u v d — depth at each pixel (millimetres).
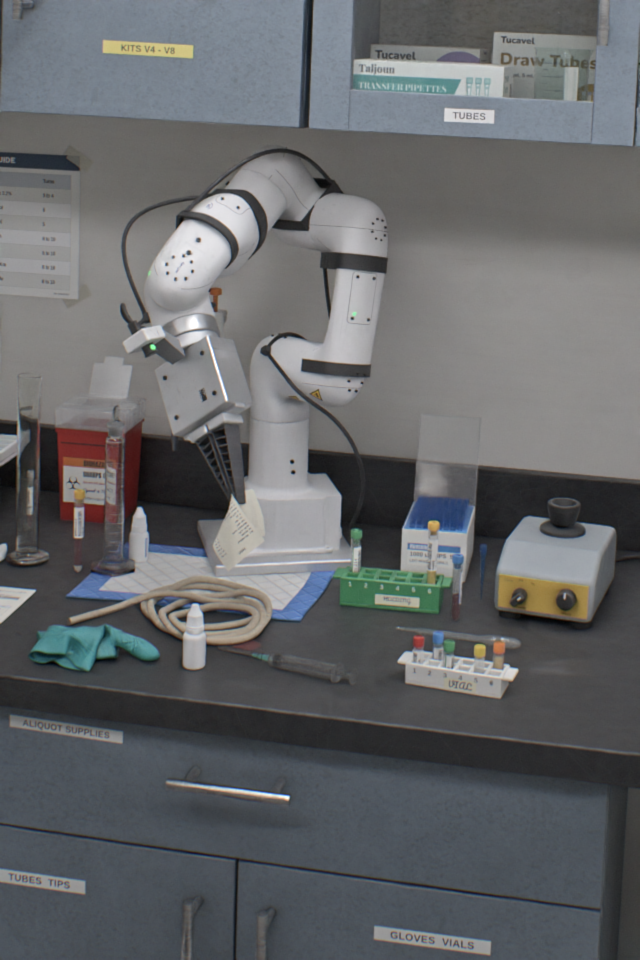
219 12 1935
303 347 2061
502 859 1638
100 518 2221
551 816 1624
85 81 1975
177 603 1904
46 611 1882
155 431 2342
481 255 2230
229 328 2307
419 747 1617
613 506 2200
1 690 1697
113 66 1966
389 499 2258
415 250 2246
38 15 1978
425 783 1645
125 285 2330
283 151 1990
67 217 2336
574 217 2201
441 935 1657
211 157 2289
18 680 1692
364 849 1665
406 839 1655
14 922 1749
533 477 2217
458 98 1892
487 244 2227
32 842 1735
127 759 1705
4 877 1745
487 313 2236
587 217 2198
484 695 1698
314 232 2058
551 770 1593
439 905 1655
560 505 2013
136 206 2316
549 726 1631
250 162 2039
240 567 2029
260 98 1936
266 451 2086
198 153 2292
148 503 2321
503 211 2219
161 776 1699
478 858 1642
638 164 2179
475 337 2242
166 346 1873
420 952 1664
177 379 1891
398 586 1936
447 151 2225
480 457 2256
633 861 2269
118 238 2326
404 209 2244
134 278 2327
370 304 2033
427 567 1939
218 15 1936
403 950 1667
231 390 1857
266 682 1709
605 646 1853
